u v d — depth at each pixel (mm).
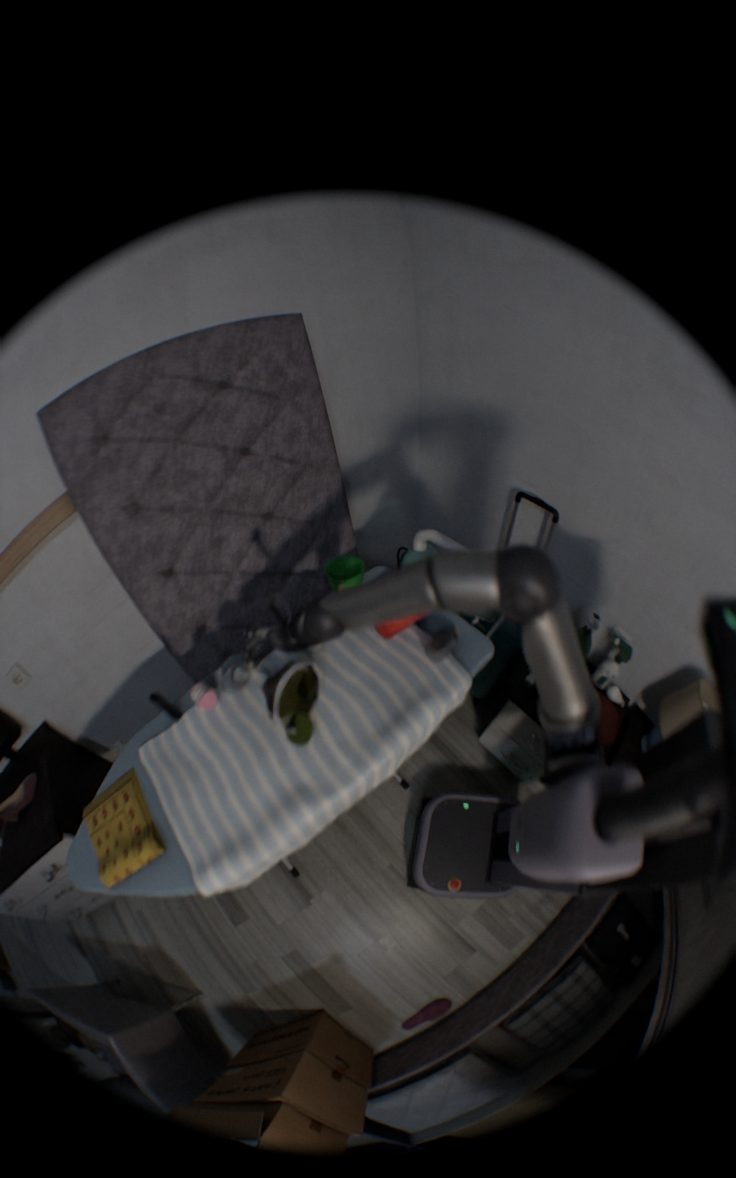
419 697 550
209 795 486
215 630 848
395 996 760
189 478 563
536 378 479
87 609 671
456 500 1113
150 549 594
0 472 228
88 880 376
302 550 876
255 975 839
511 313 322
